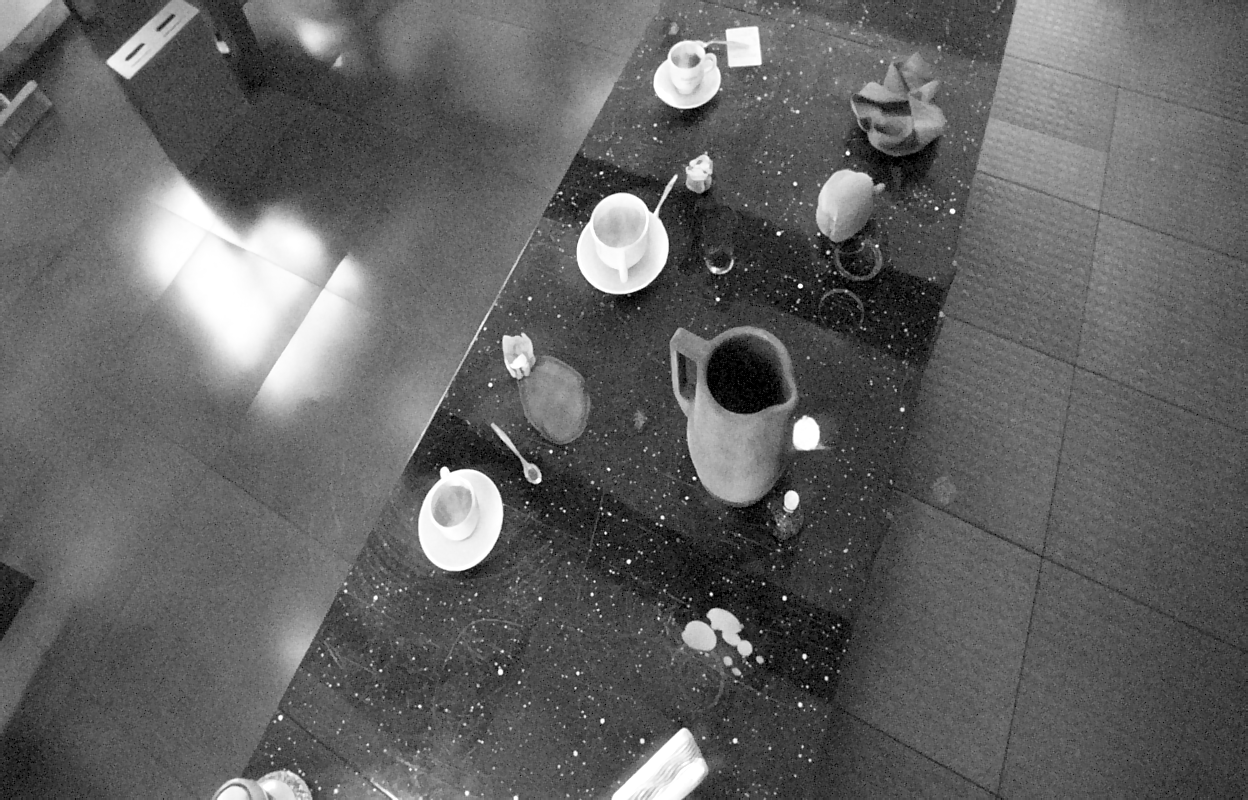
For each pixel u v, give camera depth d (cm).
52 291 261.0
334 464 213.2
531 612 89.9
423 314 232.5
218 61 269.6
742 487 85.3
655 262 108.7
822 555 88.2
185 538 209.1
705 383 80.3
